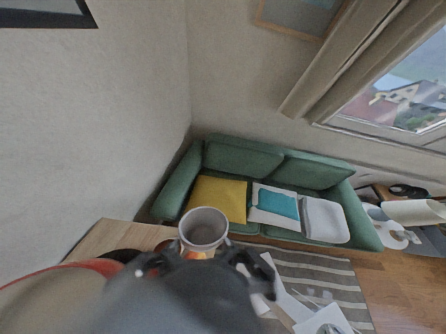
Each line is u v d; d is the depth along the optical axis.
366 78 0.533
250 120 0.921
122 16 0.295
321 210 0.922
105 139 0.356
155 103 0.511
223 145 0.807
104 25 0.268
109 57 0.297
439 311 1.079
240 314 0.053
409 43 0.426
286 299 0.648
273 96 0.744
